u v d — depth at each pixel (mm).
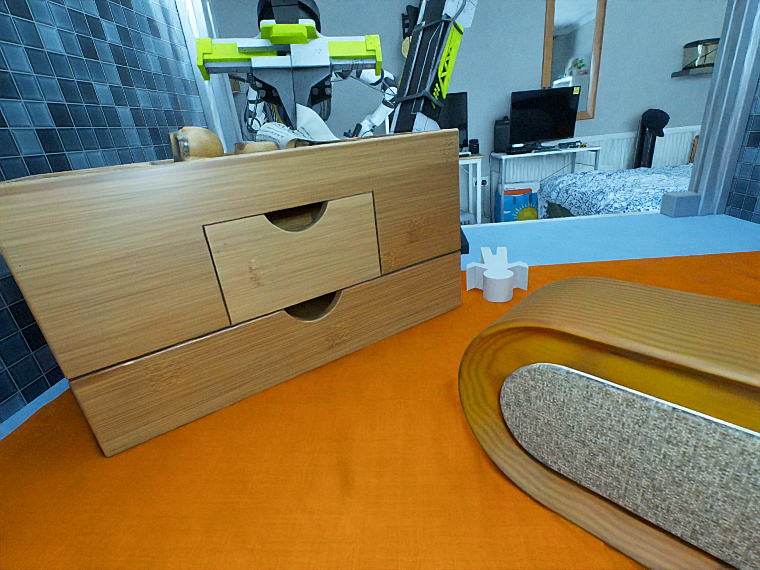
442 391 281
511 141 3231
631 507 159
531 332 172
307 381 311
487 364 199
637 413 144
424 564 173
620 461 155
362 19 3261
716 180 611
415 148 319
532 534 180
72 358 226
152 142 496
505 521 187
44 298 211
